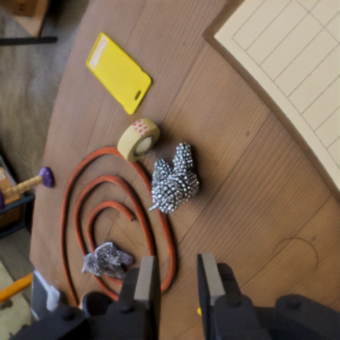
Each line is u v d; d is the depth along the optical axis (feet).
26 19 5.210
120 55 1.217
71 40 5.425
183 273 1.374
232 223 1.147
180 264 1.368
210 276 0.329
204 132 1.109
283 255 1.051
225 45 0.920
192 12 0.985
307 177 0.925
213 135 1.092
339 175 0.818
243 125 1.013
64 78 1.494
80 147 1.555
